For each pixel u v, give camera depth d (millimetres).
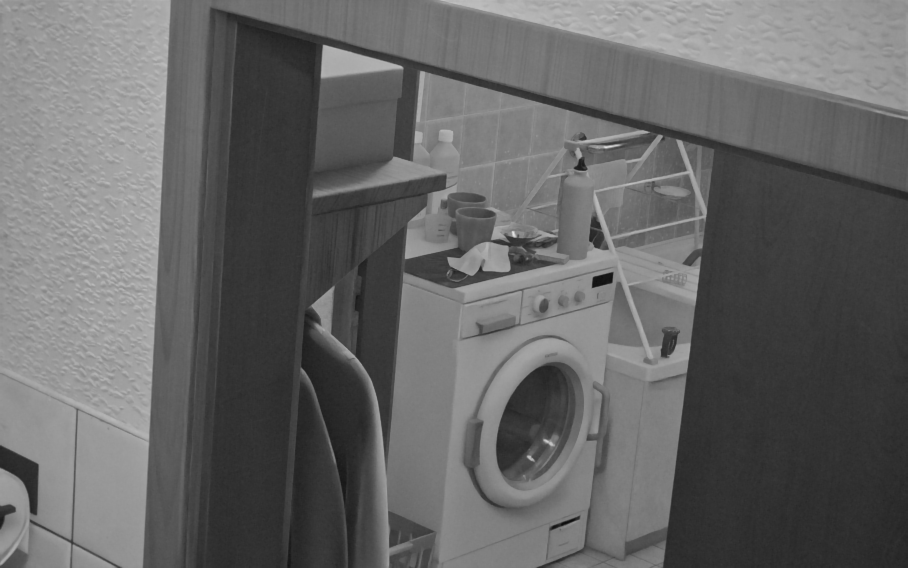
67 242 2309
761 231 3876
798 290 3821
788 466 3887
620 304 6706
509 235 5626
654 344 6875
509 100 6178
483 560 5584
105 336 2291
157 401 2223
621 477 5850
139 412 2272
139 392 2267
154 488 2249
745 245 3911
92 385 2319
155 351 2213
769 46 1677
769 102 1666
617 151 6623
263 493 2292
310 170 2228
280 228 2210
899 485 3686
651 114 1743
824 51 1645
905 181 1597
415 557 5497
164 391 2213
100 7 2212
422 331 5356
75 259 2305
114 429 2293
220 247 2159
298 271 2245
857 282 3710
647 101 1744
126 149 2219
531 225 6401
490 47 1847
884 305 3668
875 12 1610
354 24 1951
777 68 1675
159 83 2168
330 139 2449
